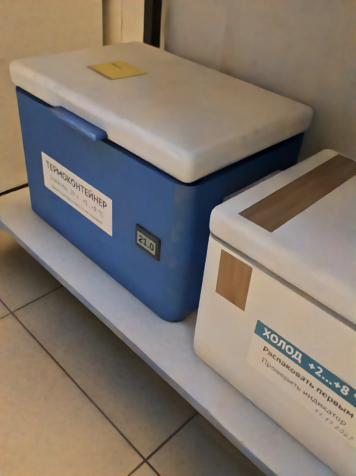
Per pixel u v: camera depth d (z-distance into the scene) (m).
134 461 0.688
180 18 1.024
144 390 0.787
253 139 0.628
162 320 0.733
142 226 0.668
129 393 0.780
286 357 0.538
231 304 0.574
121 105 0.653
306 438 0.569
